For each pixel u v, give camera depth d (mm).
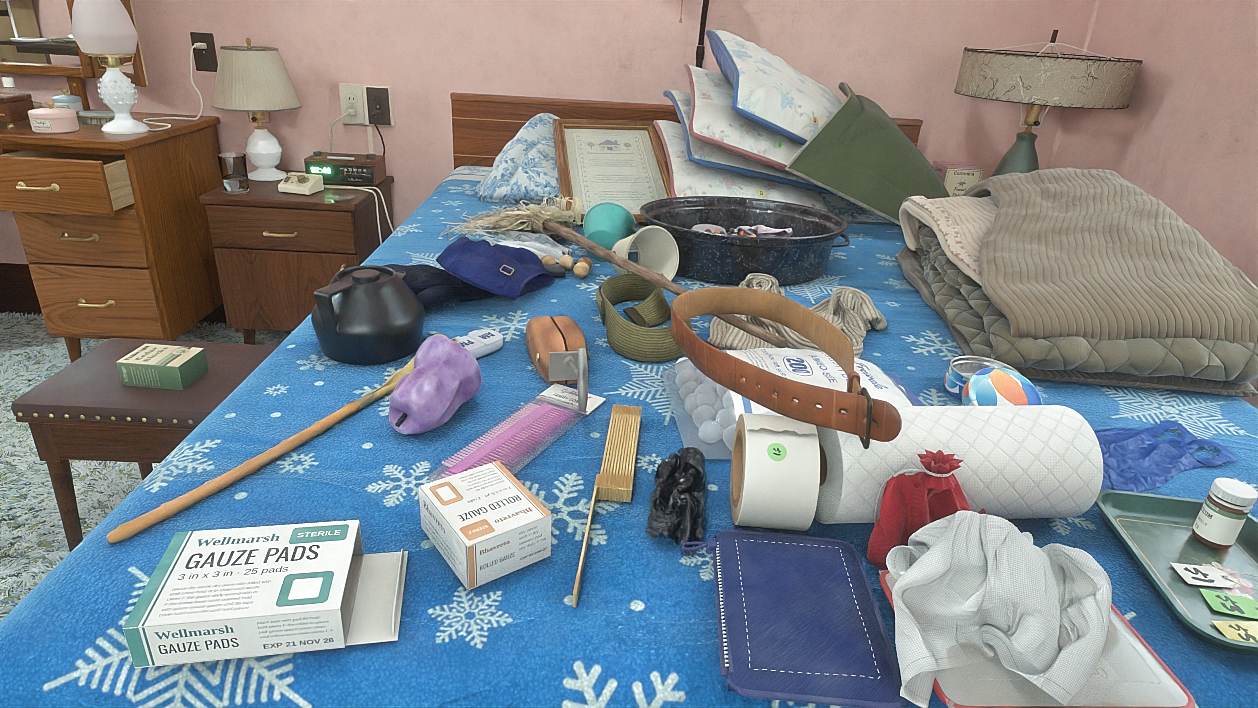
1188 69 1911
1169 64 1978
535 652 611
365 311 1030
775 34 2315
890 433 690
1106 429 1005
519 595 667
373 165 2265
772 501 715
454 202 1945
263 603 583
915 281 1497
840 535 771
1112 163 2183
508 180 1983
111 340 1582
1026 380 1012
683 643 626
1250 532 795
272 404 949
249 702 582
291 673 590
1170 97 1968
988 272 1212
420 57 2337
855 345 1150
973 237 1370
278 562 626
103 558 680
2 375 2273
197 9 2276
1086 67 1906
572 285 1415
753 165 1886
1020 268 1203
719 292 1099
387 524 745
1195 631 654
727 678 571
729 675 572
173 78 2359
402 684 590
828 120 1787
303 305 2226
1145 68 2066
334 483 804
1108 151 2203
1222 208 1785
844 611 630
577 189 1910
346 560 632
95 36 1901
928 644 572
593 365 1104
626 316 1289
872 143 1801
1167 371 1095
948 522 648
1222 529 765
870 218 1998
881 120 1828
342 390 991
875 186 1786
